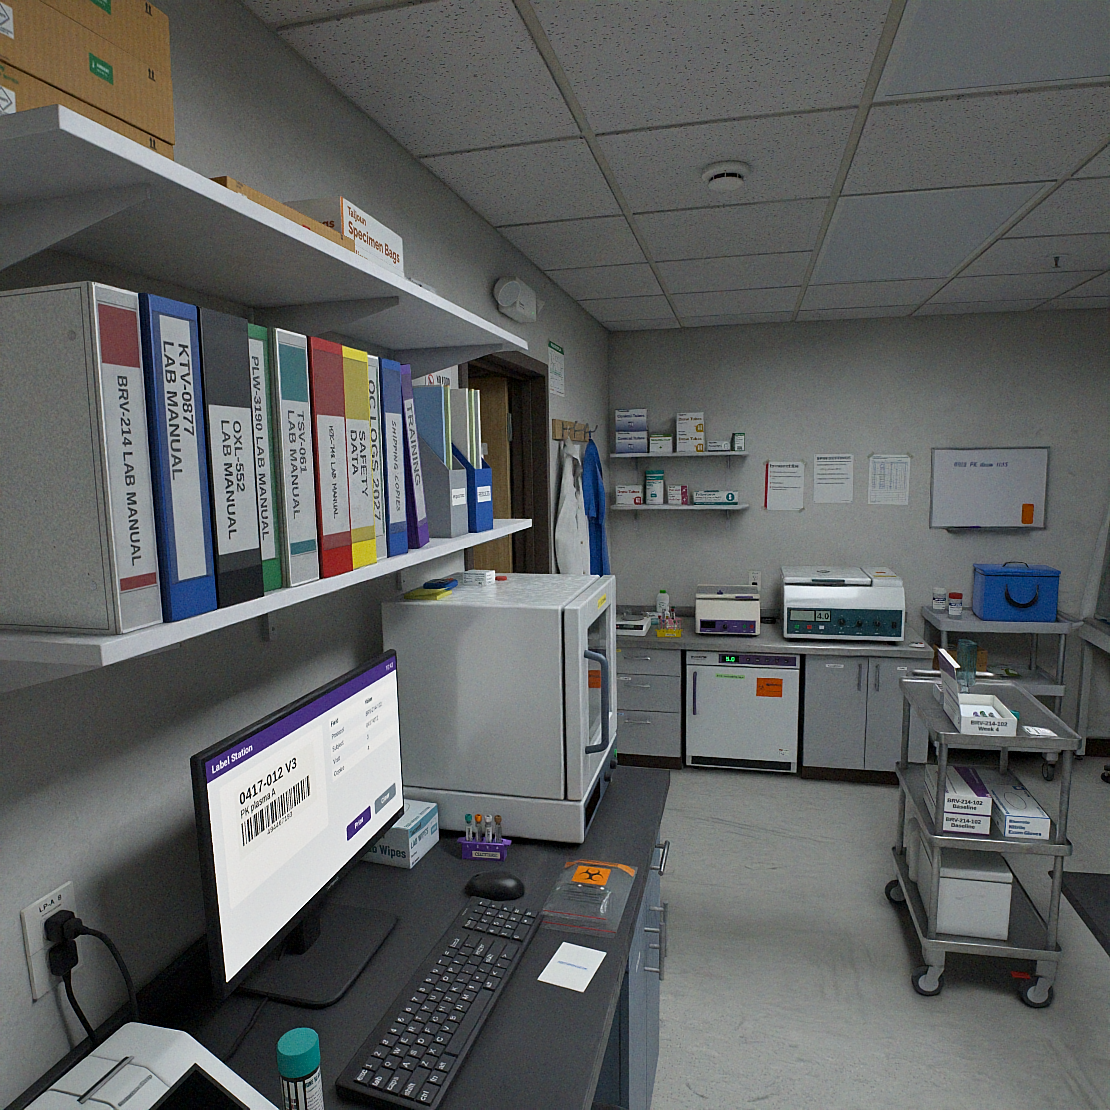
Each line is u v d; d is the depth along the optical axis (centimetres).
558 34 132.7
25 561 66.4
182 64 109.7
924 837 252.3
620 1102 148.5
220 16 117.3
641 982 163.1
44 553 65.7
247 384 79.6
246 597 79.9
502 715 153.5
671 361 448.4
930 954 231.6
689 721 407.5
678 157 190.0
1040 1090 196.7
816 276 321.0
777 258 289.9
